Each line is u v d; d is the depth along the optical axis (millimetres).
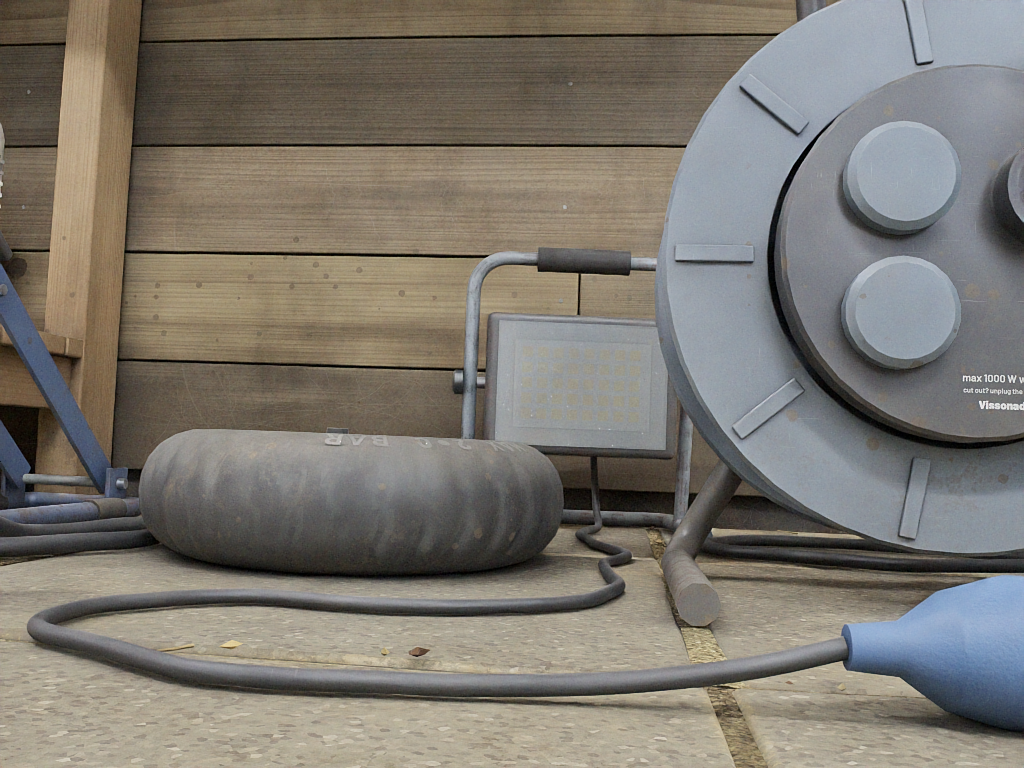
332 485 489
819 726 259
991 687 247
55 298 983
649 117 1014
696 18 1015
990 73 436
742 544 766
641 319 843
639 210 1008
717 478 568
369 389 1028
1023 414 424
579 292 1026
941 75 438
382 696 275
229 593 410
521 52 1033
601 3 1027
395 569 508
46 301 985
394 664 323
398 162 1040
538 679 272
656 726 255
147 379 1057
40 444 975
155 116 1076
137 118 1078
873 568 631
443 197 1032
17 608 384
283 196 1052
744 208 466
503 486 528
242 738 231
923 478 446
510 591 485
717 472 570
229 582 478
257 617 388
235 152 1061
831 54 466
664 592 501
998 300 429
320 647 337
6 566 503
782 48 469
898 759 232
